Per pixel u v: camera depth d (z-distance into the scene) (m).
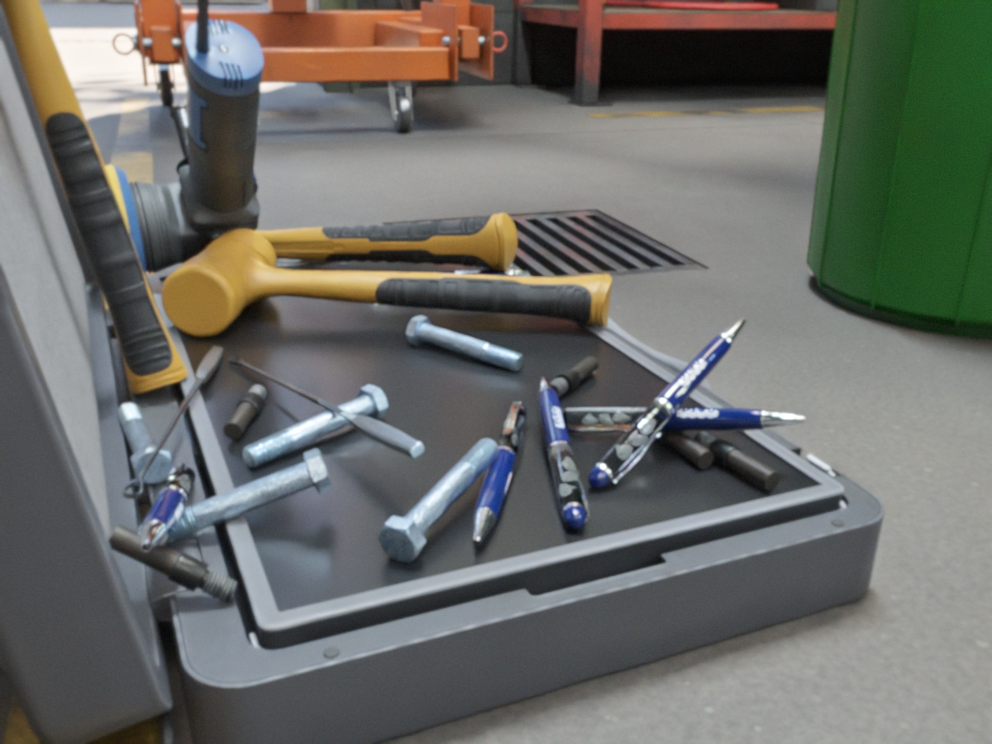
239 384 0.588
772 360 0.789
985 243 0.803
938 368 0.778
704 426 0.497
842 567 0.462
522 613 0.390
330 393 0.577
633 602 0.413
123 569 0.414
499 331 0.683
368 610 0.382
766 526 0.459
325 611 0.376
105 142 1.747
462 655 0.384
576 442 0.521
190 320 0.655
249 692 0.350
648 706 0.411
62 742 0.328
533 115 2.177
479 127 1.990
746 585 0.439
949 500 0.579
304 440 0.504
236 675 0.353
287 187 1.401
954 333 0.849
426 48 1.865
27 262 0.409
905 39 0.792
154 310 0.567
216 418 0.543
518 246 1.158
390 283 0.684
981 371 0.773
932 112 0.791
